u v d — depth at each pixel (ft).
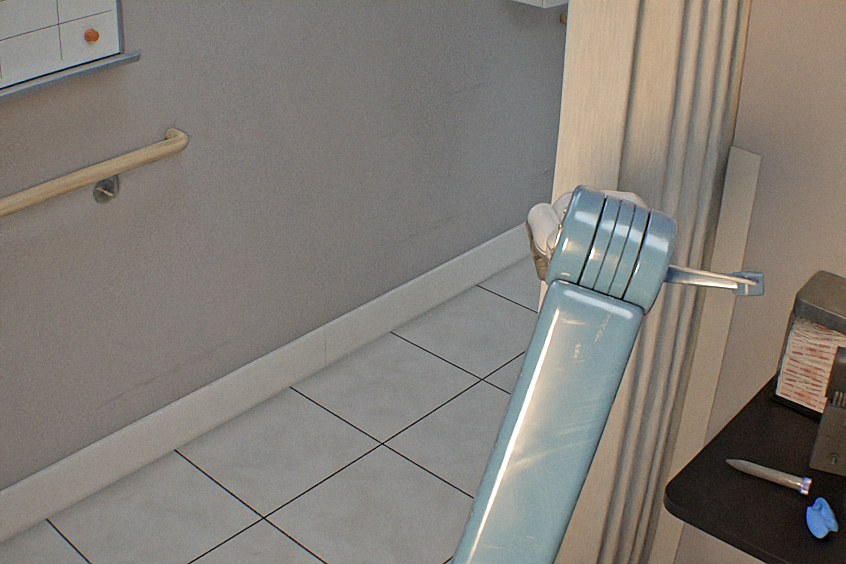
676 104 4.283
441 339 10.548
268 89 8.247
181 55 7.443
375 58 9.075
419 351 10.340
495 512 2.306
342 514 8.173
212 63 7.701
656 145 4.235
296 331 9.597
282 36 8.144
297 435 9.076
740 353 5.072
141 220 7.729
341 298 9.930
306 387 9.735
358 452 8.892
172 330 8.385
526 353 2.325
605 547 5.577
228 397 9.129
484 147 10.834
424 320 10.868
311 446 8.945
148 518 8.006
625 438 5.176
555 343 2.280
